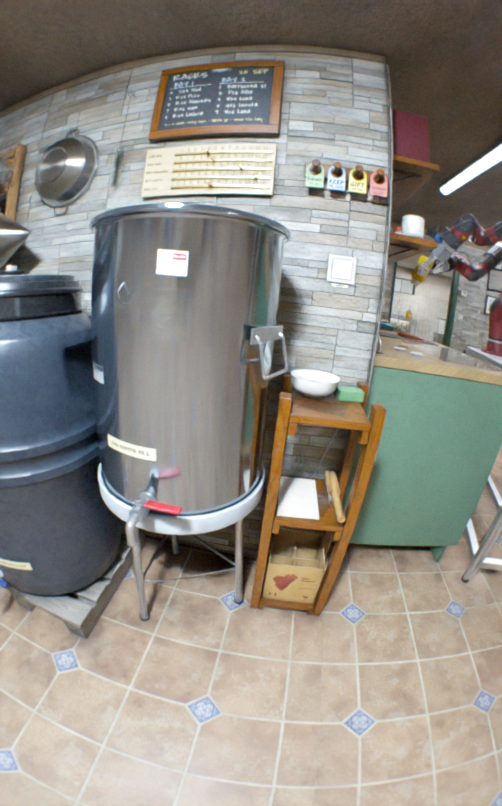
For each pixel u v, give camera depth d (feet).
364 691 2.057
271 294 2.064
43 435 2.104
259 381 2.191
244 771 1.254
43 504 2.185
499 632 2.370
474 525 4.580
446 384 3.141
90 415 2.540
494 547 3.945
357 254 2.793
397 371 3.197
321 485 3.332
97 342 1.955
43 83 2.336
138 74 2.423
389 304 13.143
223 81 2.340
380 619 2.978
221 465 2.141
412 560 3.934
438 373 3.125
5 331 1.847
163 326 1.745
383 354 3.287
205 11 1.565
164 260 1.634
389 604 3.191
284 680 2.260
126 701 1.818
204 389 1.911
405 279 33.171
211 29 1.873
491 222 8.369
